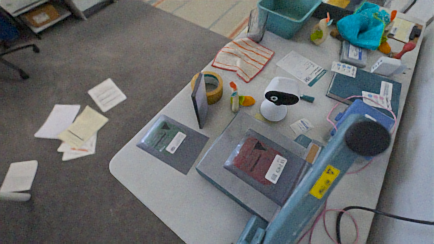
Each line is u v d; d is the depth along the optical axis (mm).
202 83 398
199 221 389
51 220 1045
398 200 397
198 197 413
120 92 1493
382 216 411
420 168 393
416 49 640
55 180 1154
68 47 1774
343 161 248
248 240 326
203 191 419
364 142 211
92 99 1462
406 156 450
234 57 624
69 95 1485
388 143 205
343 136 249
